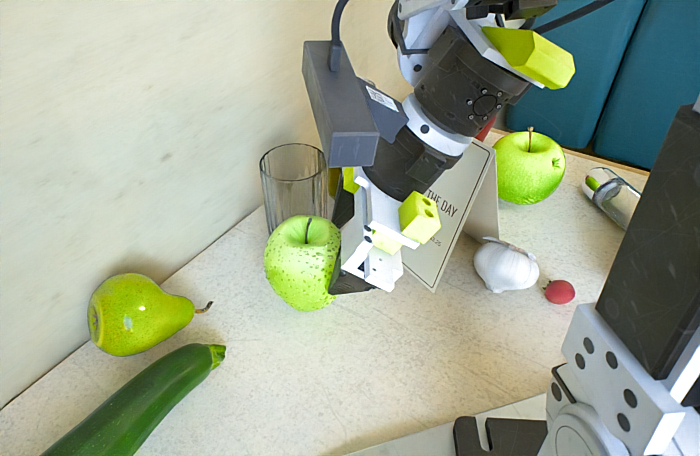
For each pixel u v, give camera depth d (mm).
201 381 442
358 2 644
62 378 469
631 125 1095
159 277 549
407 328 488
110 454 375
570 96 1139
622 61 1072
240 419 430
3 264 406
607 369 207
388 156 401
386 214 392
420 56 405
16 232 404
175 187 518
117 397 401
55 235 432
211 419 431
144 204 495
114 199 465
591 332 213
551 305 499
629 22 1023
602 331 209
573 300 502
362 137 327
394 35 445
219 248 583
